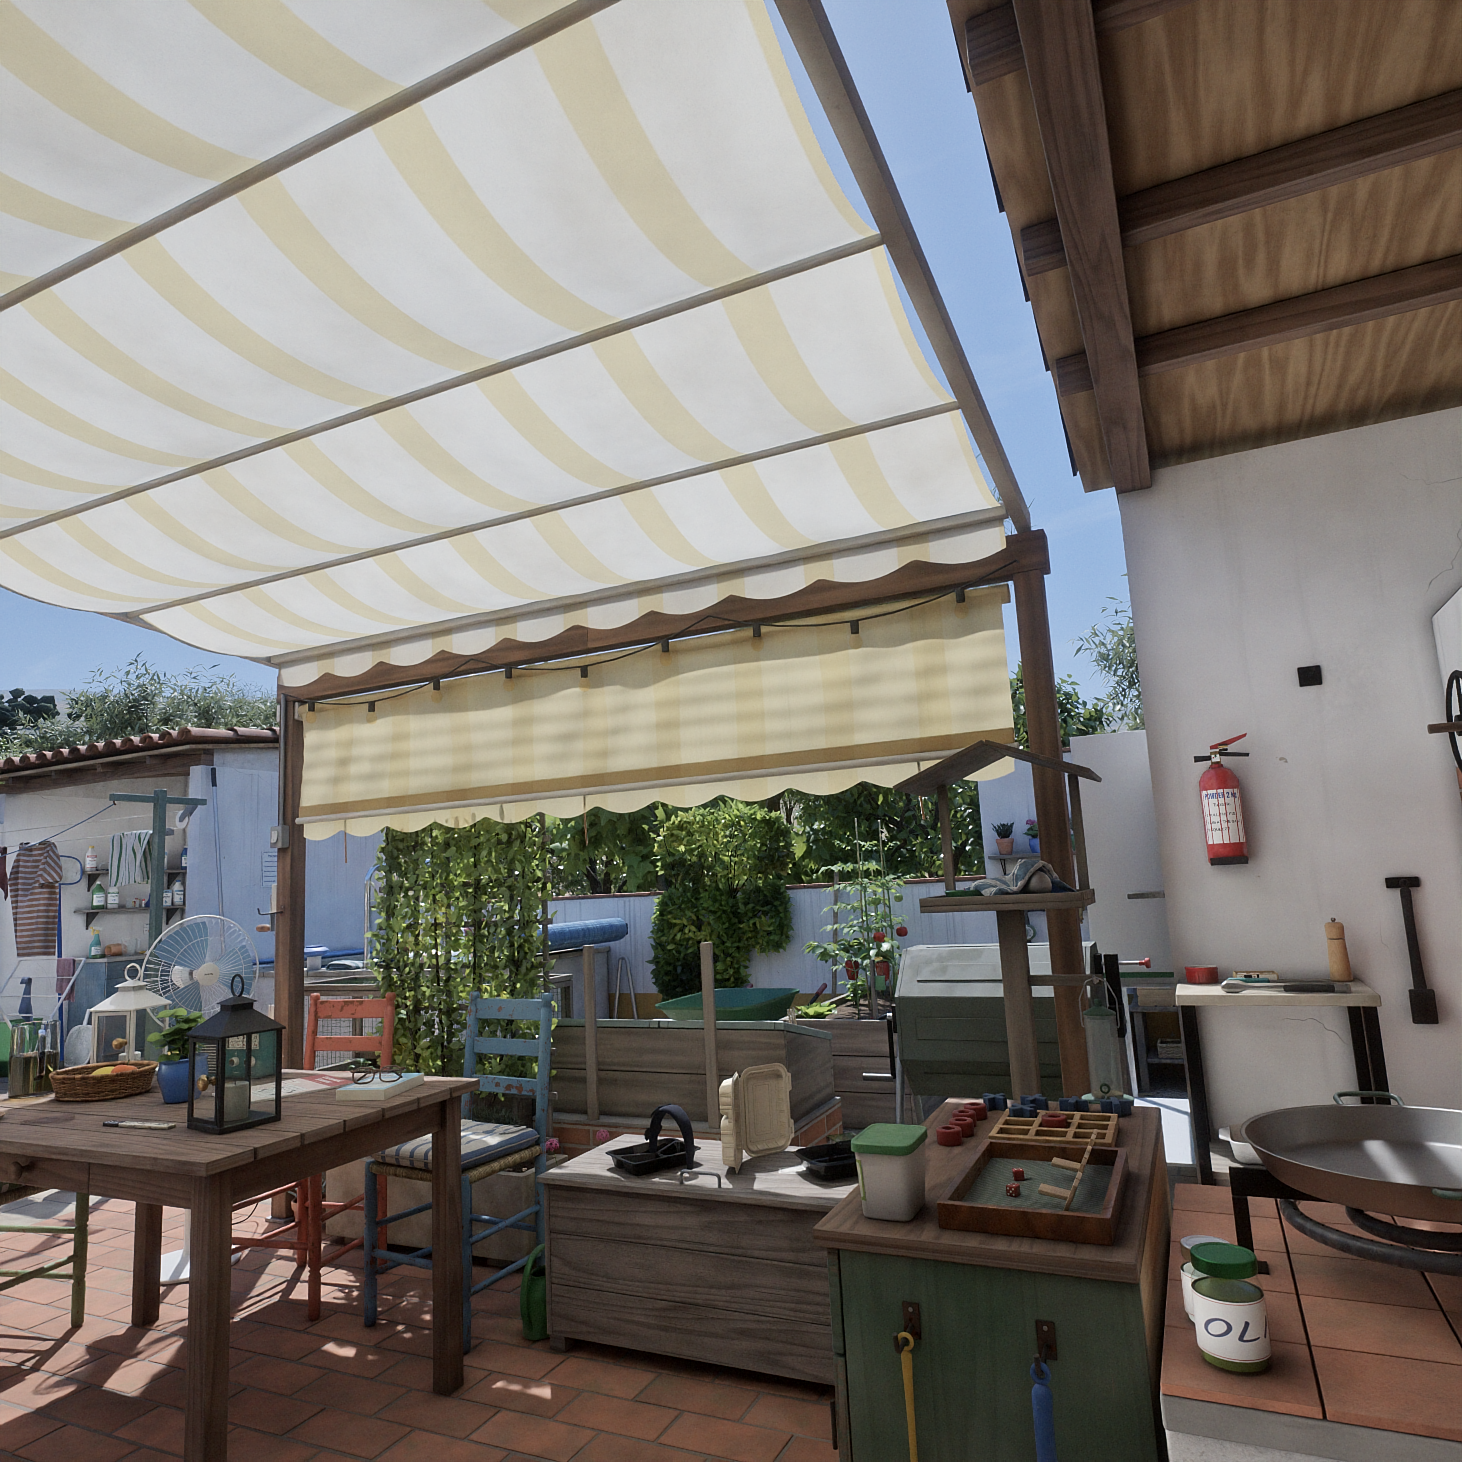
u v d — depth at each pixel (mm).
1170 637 3159
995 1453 1216
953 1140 1698
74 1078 2533
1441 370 2847
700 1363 2511
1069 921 2680
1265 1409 1048
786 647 3161
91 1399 2489
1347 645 2942
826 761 3043
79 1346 2799
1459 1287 1290
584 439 2307
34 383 2069
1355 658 2929
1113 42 1766
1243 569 3088
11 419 2183
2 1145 2152
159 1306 2963
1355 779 2895
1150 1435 1146
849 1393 1301
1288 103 1907
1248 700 3041
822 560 3046
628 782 3347
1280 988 2614
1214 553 3130
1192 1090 2663
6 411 2155
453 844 3754
